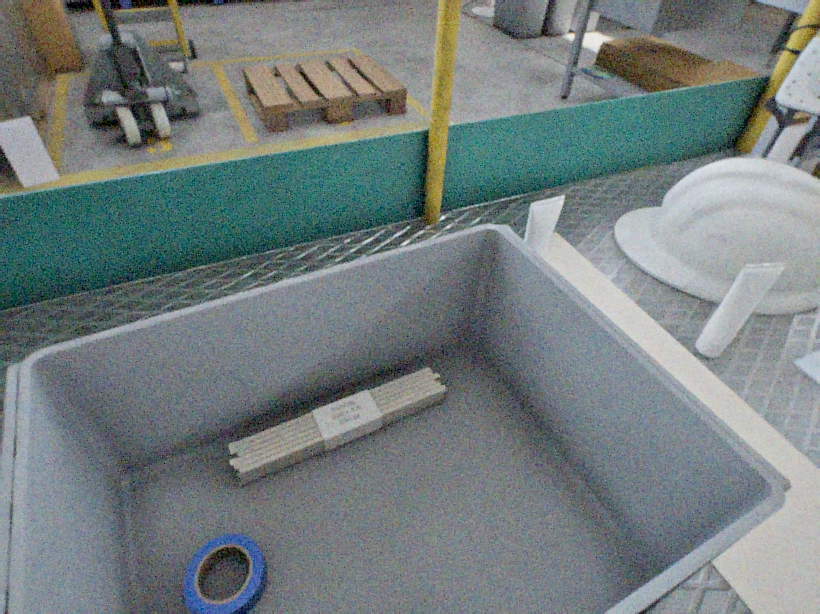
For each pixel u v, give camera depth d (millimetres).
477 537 415
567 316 402
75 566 290
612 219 787
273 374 445
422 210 763
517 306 463
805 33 837
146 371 376
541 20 4013
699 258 651
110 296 611
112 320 582
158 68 2548
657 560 391
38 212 535
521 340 474
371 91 2726
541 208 570
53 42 2984
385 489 442
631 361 353
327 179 658
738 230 613
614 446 398
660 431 348
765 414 526
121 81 2233
